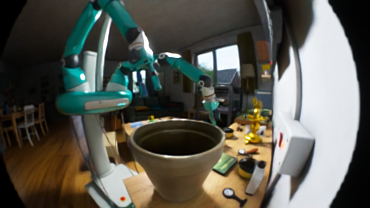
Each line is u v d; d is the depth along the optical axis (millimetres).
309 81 86
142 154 160
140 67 299
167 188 182
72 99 305
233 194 214
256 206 145
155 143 339
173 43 3247
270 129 693
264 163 204
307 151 61
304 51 83
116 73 600
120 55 3894
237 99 2141
